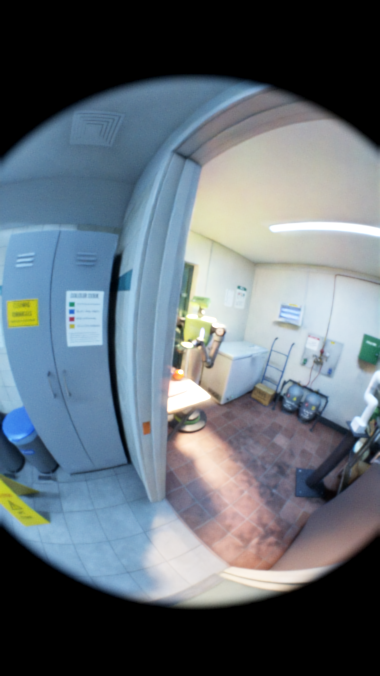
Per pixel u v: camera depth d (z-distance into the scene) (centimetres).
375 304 107.4
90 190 58.7
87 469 76.5
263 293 268.8
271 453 133.7
